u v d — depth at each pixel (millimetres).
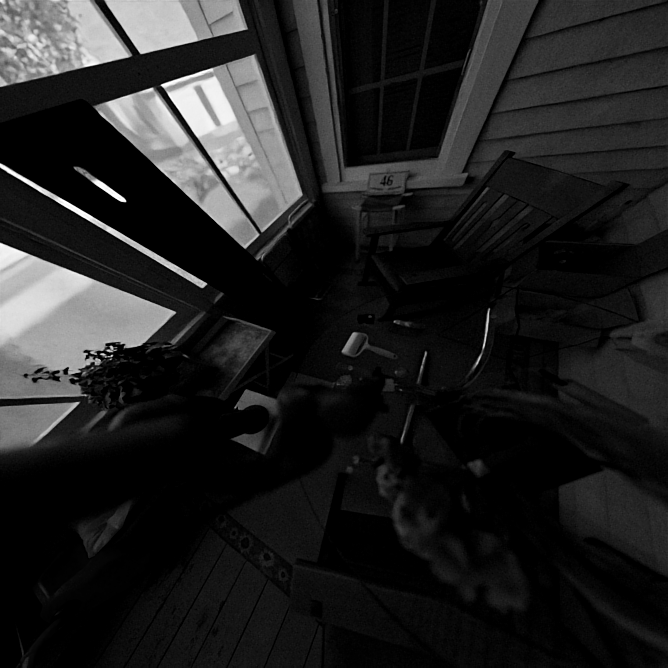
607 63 691
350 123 1101
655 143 815
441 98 905
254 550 889
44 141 487
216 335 1119
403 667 417
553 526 273
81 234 569
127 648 807
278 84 946
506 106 849
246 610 798
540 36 684
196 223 812
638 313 801
